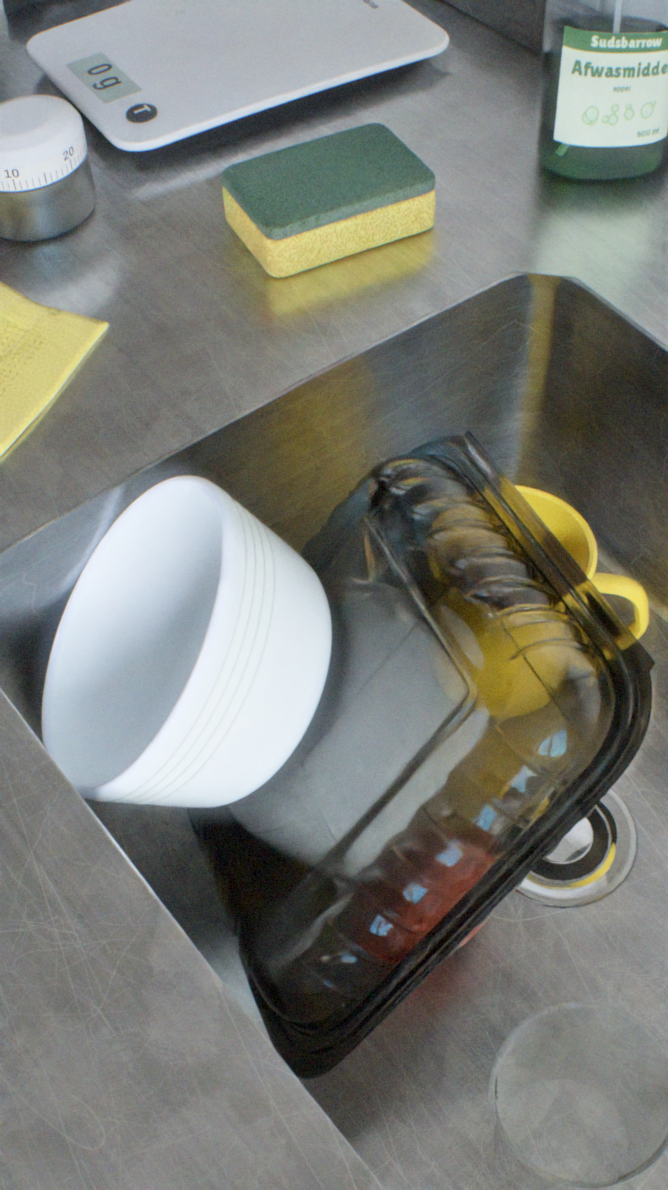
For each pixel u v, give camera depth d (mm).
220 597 484
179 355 599
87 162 629
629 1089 601
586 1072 605
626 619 722
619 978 626
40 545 559
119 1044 447
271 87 679
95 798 525
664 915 641
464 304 620
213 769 518
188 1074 443
